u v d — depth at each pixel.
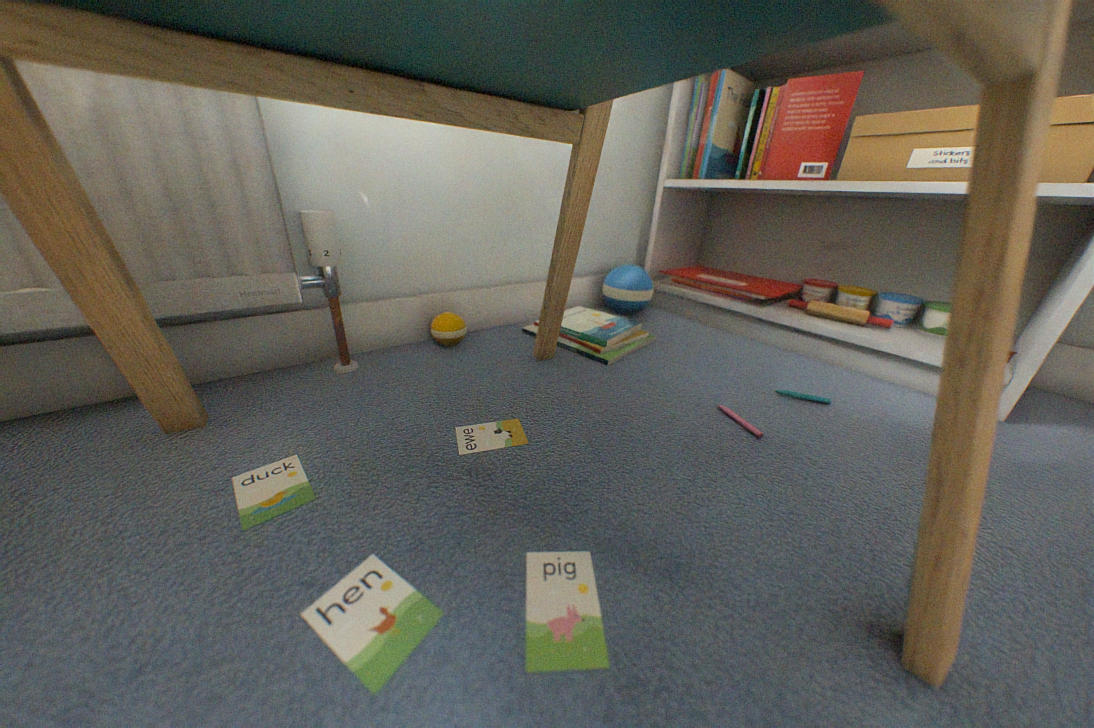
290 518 0.341
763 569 0.321
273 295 0.501
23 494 0.347
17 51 0.244
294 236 0.572
